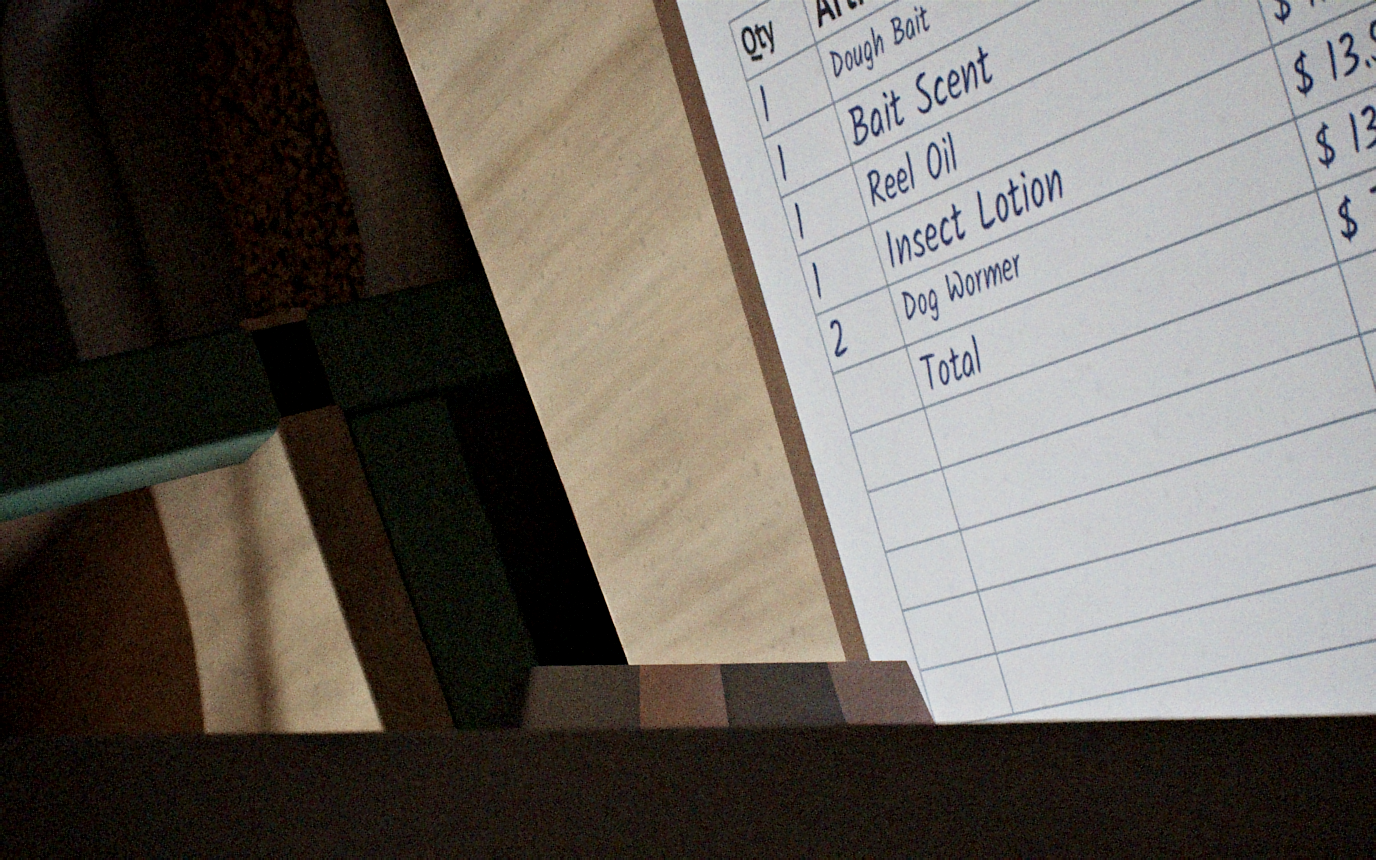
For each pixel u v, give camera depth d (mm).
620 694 119
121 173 1604
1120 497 536
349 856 56
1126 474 533
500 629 862
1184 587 527
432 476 867
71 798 59
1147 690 541
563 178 667
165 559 932
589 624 1633
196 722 939
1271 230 493
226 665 912
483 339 888
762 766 60
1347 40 470
